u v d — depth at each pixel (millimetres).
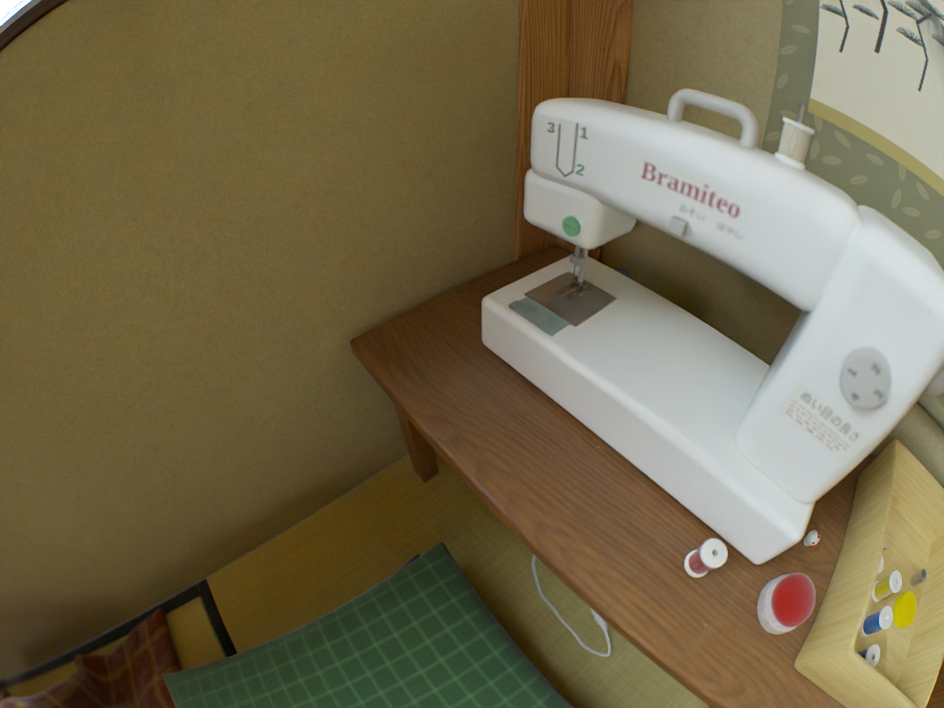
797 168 168
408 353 438
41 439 206
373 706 306
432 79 343
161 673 314
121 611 367
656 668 415
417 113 360
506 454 342
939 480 204
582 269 371
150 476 350
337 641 369
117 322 251
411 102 347
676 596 236
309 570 546
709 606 225
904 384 114
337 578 541
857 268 125
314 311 423
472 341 452
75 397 236
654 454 288
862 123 181
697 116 350
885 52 102
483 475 327
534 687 337
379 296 479
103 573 321
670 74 341
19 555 172
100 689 213
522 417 372
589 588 250
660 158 204
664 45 320
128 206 211
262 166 288
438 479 687
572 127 241
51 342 194
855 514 237
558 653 455
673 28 295
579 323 356
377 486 673
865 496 236
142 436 322
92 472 277
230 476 452
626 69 374
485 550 588
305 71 256
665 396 291
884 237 107
